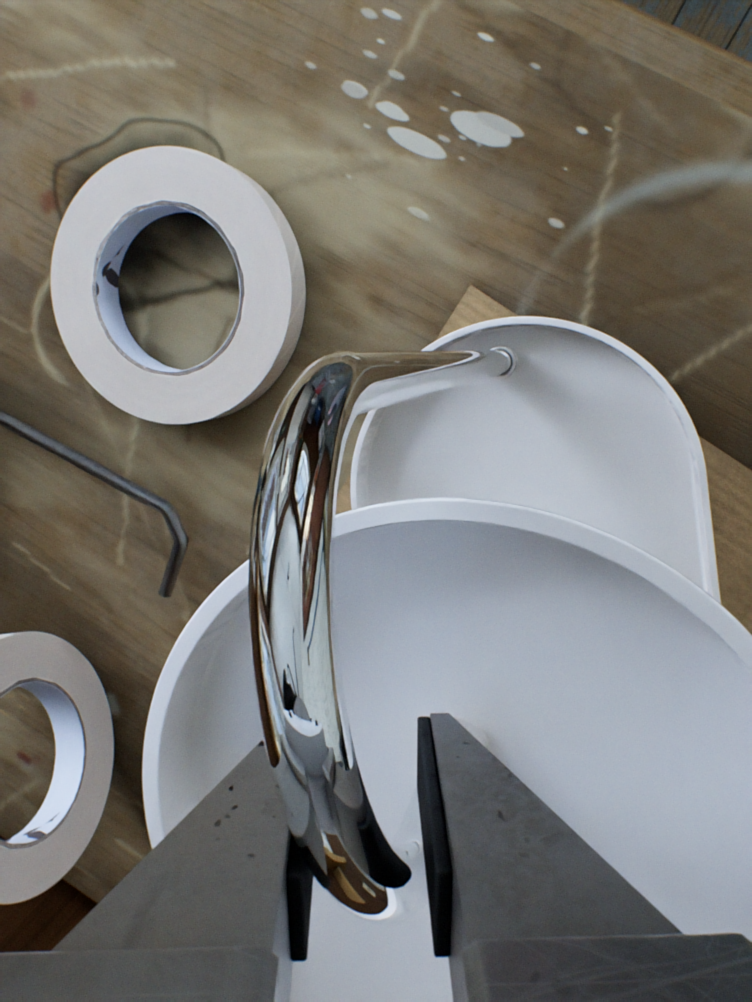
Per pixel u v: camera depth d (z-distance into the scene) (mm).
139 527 416
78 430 414
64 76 377
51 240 396
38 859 377
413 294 354
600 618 148
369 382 114
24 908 468
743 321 322
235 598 152
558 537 132
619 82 316
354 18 338
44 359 410
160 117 369
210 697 174
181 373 371
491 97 330
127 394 380
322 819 86
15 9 377
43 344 409
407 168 344
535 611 151
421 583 156
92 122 378
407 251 351
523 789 101
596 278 333
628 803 153
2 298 410
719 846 150
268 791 101
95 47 370
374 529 156
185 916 81
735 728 145
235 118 360
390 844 99
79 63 374
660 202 321
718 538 336
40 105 383
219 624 160
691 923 155
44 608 442
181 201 354
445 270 349
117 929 79
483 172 337
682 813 151
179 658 156
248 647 169
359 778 89
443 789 101
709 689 145
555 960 72
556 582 148
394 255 353
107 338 378
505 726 157
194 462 400
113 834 461
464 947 80
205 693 174
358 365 112
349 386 106
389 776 166
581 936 76
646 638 146
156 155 353
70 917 477
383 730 164
